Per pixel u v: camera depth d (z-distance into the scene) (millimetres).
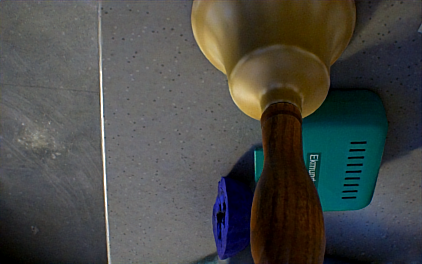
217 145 349
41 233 2023
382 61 298
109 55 301
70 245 2071
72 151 1694
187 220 406
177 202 391
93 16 1342
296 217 181
